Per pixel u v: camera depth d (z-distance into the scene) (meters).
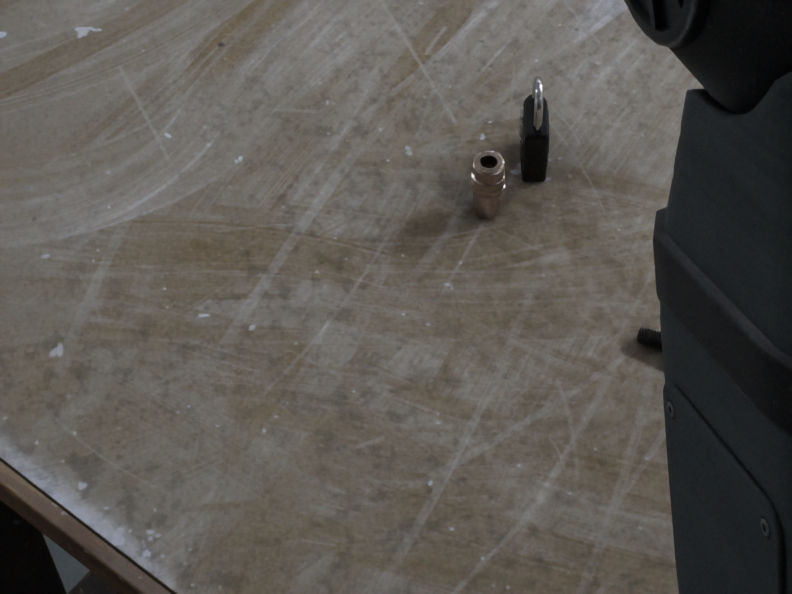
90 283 1.164
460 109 1.261
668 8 0.262
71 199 1.212
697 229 0.295
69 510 1.052
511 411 1.094
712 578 0.331
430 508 1.050
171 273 1.169
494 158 1.161
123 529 1.043
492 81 1.279
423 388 1.106
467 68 1.288
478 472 1.065
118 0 1.343
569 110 1.259
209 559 1.030
